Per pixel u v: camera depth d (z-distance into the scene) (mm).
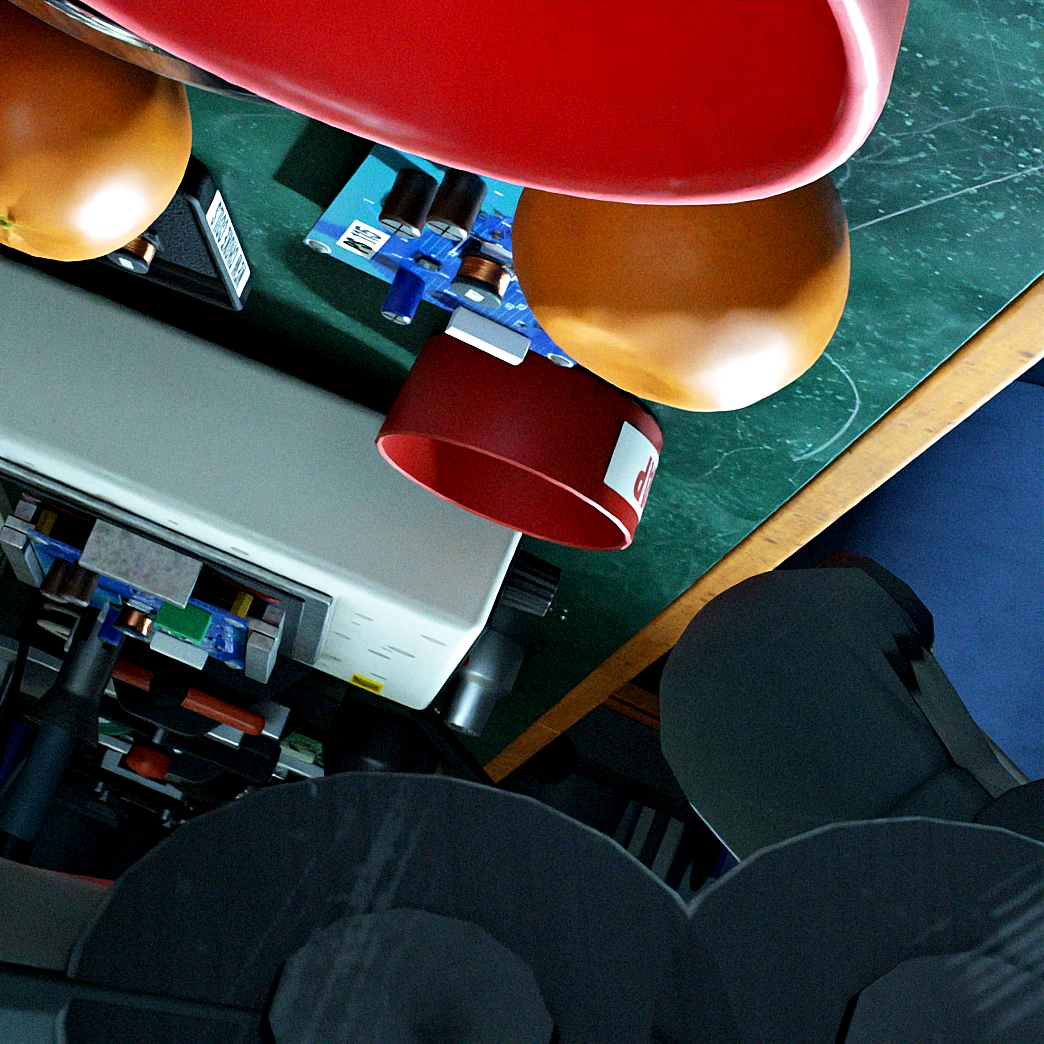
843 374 580
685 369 450
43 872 67
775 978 63
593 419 652
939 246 486
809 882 66
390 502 739
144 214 534
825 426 623
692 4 252
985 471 2772
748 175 239
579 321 453
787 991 63
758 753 126
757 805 126
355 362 738
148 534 765
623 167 253
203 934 62
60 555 785
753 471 685
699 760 129
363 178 550
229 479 734
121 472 730
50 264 751
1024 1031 62
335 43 265
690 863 5594
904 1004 62
